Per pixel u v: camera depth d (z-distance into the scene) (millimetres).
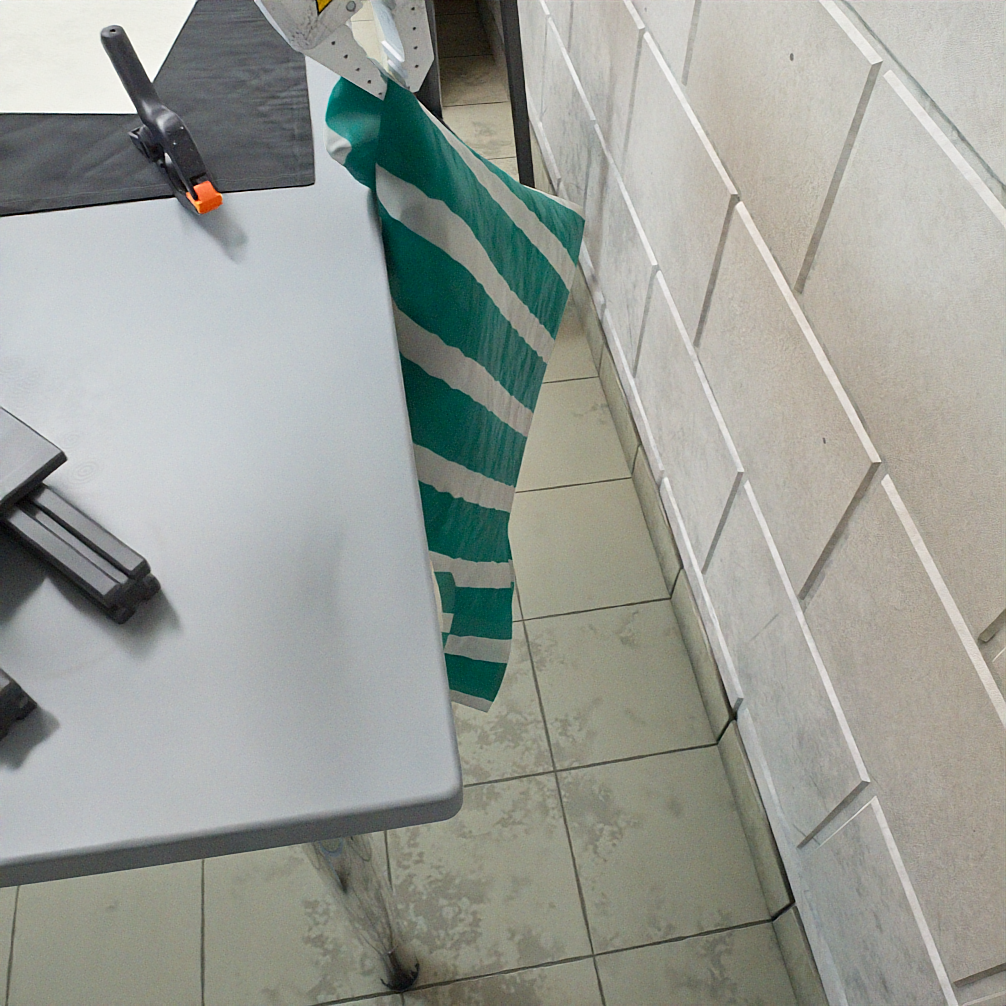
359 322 415
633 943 937
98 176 478
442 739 300
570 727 1077
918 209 554
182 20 578
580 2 1252
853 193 626
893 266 590
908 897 671
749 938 941
